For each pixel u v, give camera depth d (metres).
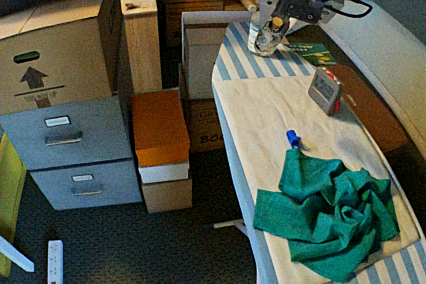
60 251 1.214
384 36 1.884
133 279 1.186
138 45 1.712
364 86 1.205
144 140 1.087
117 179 1.239
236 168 0.541
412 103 1.723
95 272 1.193
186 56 1.305
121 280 1.179
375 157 0.559
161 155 1.112
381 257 0.413
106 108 0.942
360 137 0.596
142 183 1.224
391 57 1.864
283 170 0.533
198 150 1.645
